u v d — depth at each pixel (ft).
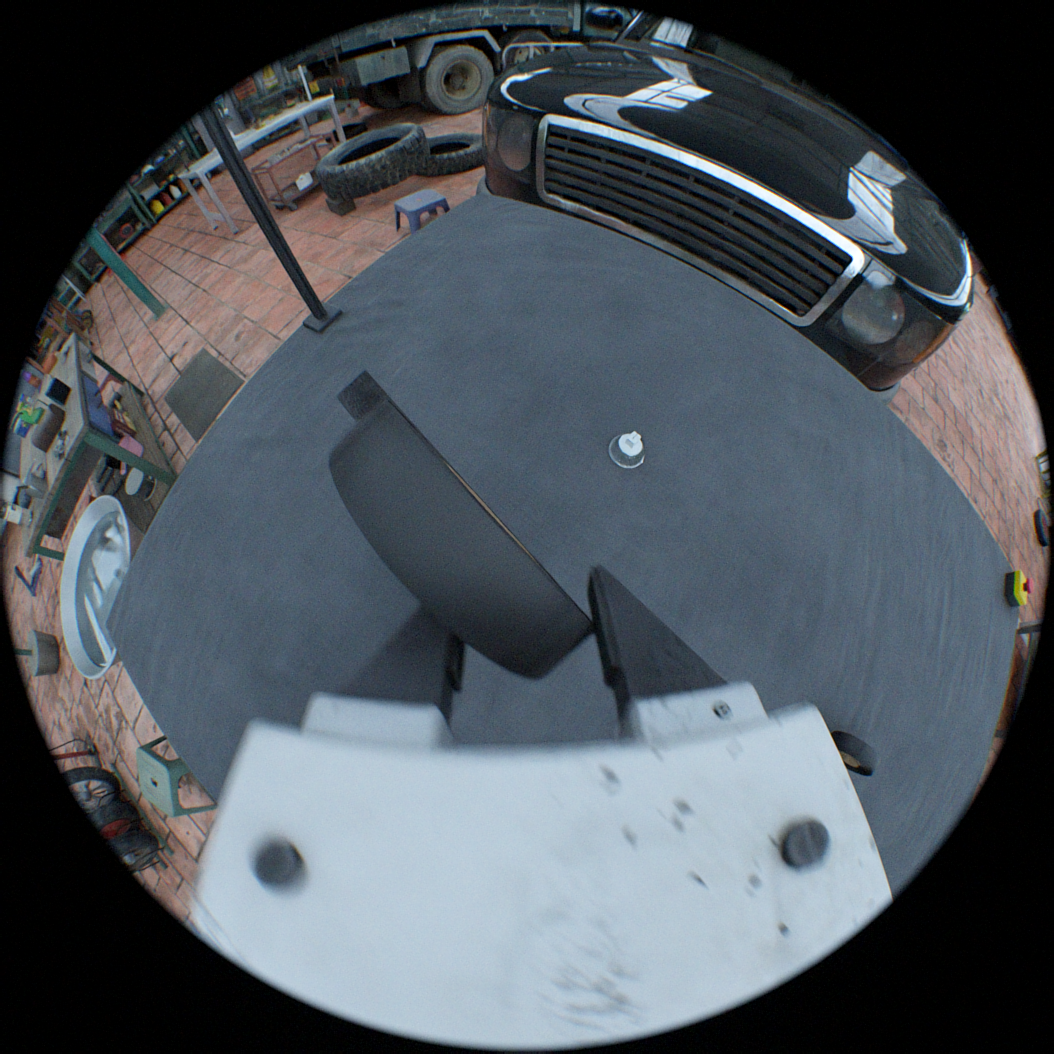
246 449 1.604
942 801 0.933
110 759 3.066
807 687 1.265
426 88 7.043
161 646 1.316
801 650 1.312
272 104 8.362
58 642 3.578
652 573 1.421
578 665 1.332
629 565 1.431
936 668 1.215
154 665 1.285
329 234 6.095
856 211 1.228
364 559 1.446
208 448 1.618
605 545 1.454
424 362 1.707
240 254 6.270
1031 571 3.705
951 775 0.980
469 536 0.210
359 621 1.378
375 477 0.219
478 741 1.255
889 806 1.015
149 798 2.355
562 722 1.273
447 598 0.211
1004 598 1.273
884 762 1.106
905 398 4.878
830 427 1.615
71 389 2.270
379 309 1.832
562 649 0.268
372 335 1.774
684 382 1.667
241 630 1.357
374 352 1.738
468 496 0.210
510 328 1.760
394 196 6.468
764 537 1.453
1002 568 1.339
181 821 2.953
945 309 1.243
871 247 1.295
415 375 1.686
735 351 1.736
